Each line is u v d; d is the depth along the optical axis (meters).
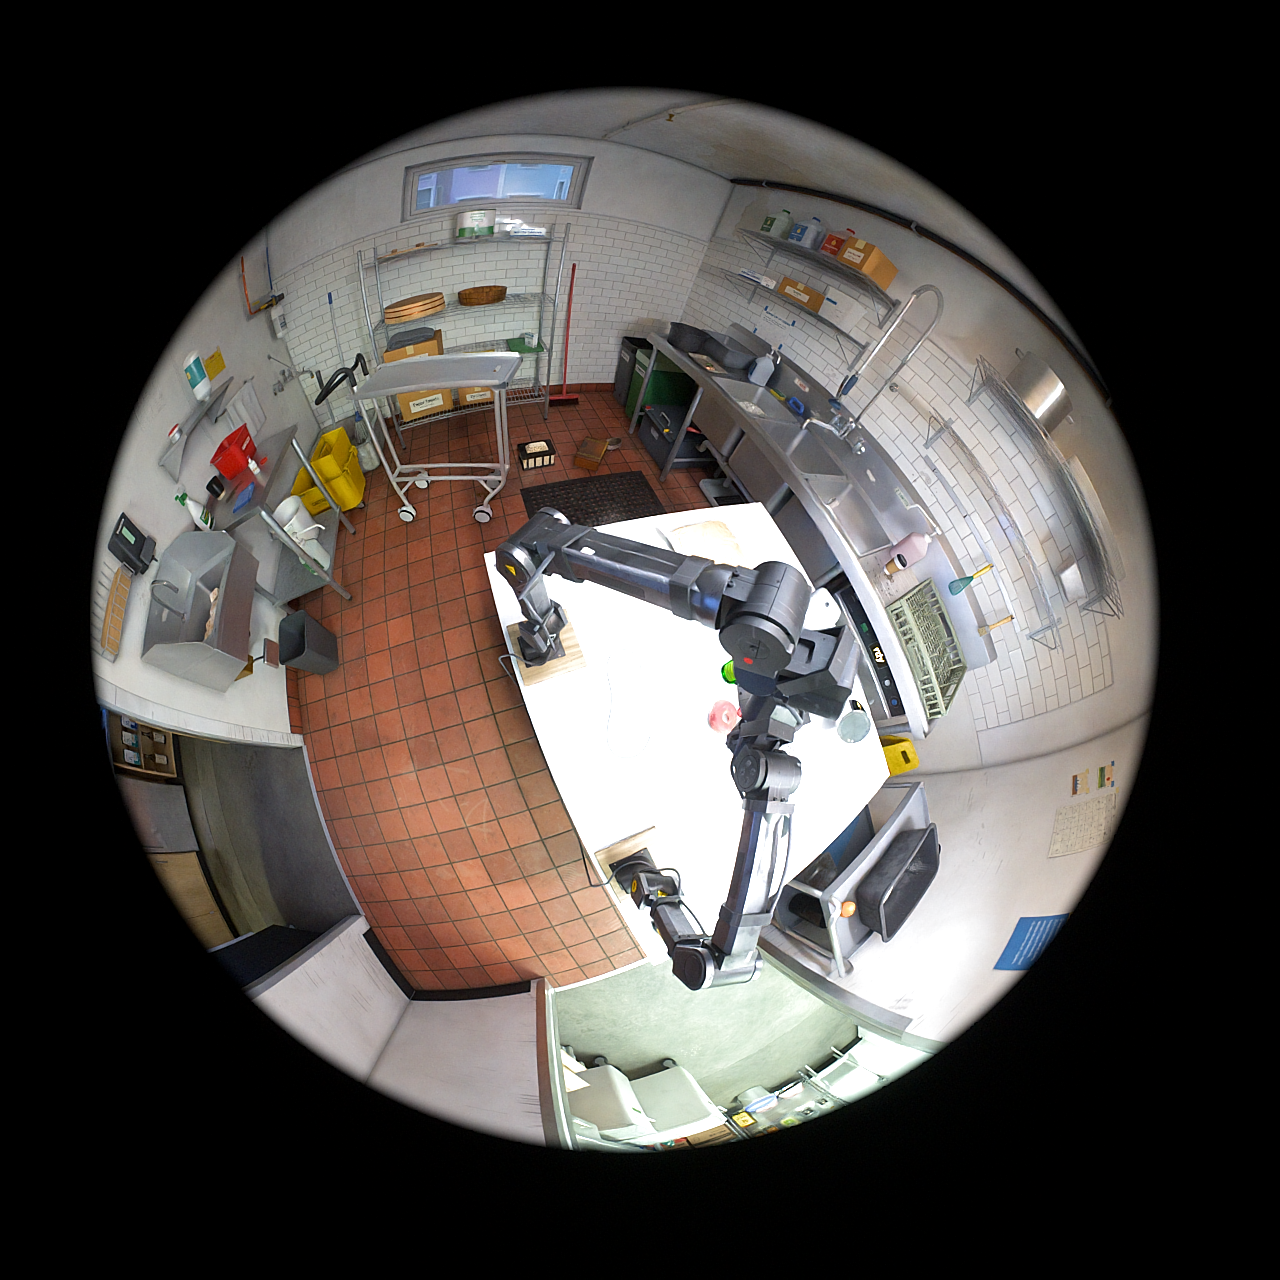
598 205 0.764
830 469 1.332
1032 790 0.369
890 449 1.055
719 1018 0.754
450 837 1.050
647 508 1.980
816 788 0.744
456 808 1.115
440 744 1.210
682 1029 0.701
